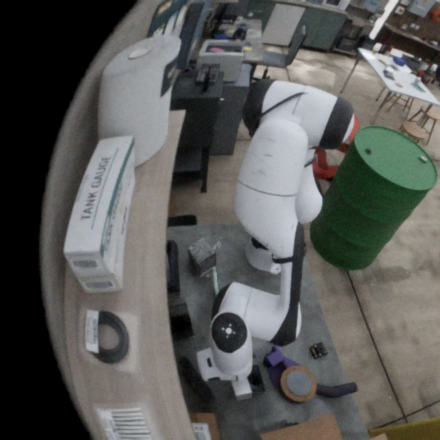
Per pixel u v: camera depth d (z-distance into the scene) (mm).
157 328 299
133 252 324
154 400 242
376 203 1786
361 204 1821
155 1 262
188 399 619
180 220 1536
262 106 438
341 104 489
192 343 722
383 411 1798
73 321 188
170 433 230
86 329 196
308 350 920
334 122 485
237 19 2454
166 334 304
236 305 496
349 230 1987
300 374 807
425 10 4682
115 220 269
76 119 159
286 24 3670
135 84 253
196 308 788
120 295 280
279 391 789
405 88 3107
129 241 326
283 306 538
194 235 907
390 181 1655
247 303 526
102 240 215
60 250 184
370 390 1847
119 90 230
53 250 149
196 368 688
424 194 1854
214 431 545
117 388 208
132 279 305
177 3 502
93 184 223
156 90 315
